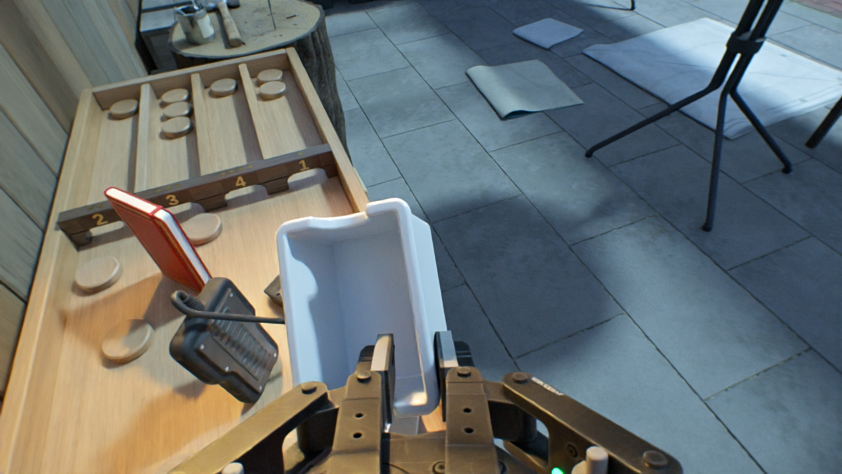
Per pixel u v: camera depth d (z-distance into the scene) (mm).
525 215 1665
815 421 1118
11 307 534
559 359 1264
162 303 538
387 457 115
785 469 1048
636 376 1220
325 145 663
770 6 1339
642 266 1479
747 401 1160
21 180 636
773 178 1746
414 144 2005
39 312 490
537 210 1684
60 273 546
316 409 143
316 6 1316
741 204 1656
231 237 610
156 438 428
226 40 1176
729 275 1441
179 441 425
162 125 789
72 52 971
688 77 2295
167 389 462
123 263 585
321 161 661
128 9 1598
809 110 2051
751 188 1713
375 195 1779
